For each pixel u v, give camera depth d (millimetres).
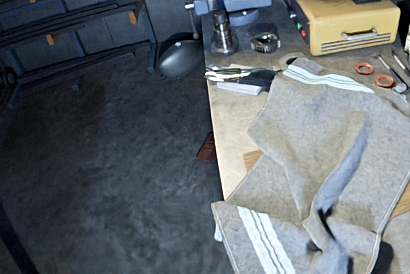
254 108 800
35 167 1576
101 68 2326
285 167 622
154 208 1488
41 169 1572
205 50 984
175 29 2584
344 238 549
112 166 1650
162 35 2570
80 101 2031
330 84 846
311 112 767
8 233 1238
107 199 1493
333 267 502
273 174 651
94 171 1611
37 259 1180
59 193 1474
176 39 2648
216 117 772
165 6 2418
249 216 560
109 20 2286
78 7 2102
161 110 2005
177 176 1642
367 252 522
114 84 2183
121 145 1768
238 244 532
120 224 1399
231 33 966
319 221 530
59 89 2120
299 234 530
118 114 1957
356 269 509
